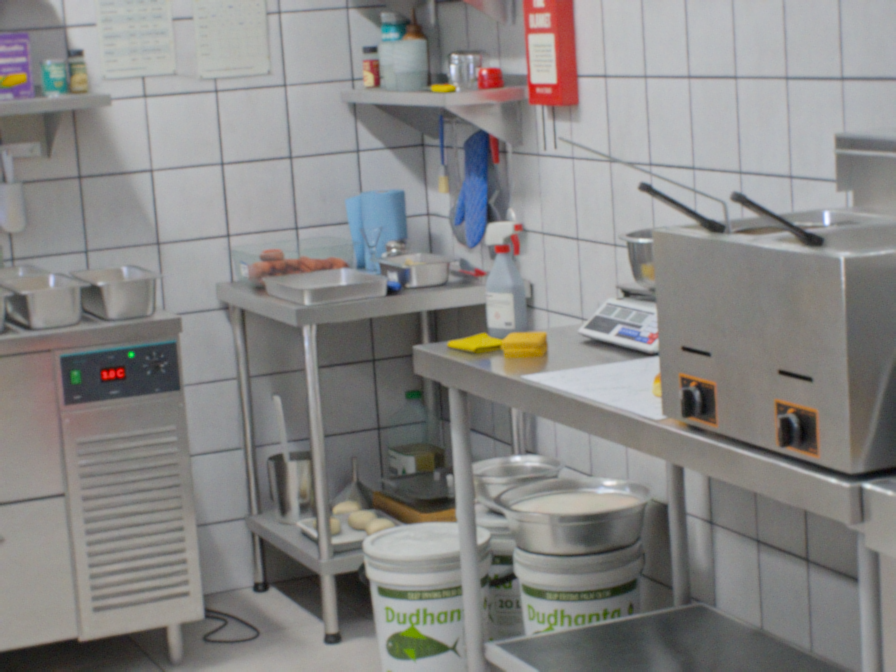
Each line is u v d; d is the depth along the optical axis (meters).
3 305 5.158
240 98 5.987
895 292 3.130
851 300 3.102
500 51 5.648
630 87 5.002
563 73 5.229
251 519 6.041
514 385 4.182
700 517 4.946
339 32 6.078
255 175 6.030
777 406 3.304
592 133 5.211
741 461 3.398
